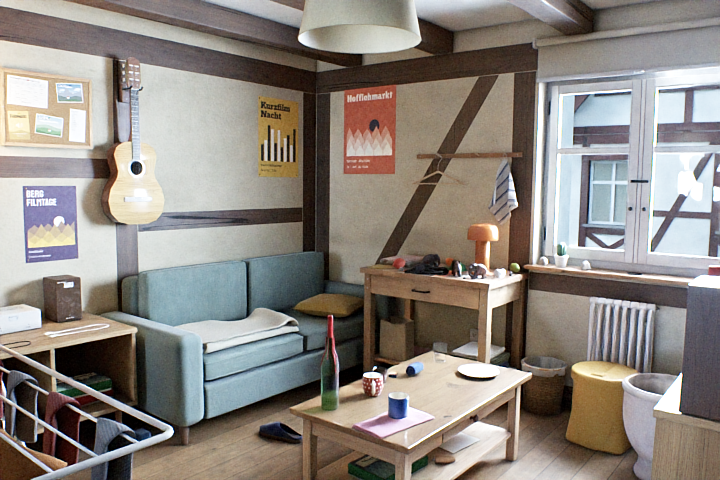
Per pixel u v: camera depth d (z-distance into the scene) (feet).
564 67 11.678
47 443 4.067
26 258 10.364
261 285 13.442
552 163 12.352
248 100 14.088
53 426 3.997
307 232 16.006
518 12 11.593
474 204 13.207
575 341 11.995
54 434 4.027
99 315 11.411
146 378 10.345
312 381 12.419
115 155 11.136
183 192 12.862
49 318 10.413
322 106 15.784
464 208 13.370
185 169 12.858
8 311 9.630
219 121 13.473
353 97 15.112
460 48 13.139
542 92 12.224
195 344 9.914
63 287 10.267
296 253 14.698
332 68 15.484
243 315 13.124
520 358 12.669
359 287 14.720
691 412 5.036
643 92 11.136
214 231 13.592
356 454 8.842
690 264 10.844
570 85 11.996
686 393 5.052
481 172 13.044
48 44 10.373
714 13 10.016
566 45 11.618
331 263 15.984
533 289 12.479
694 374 5.003
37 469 3.570
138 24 11.717
